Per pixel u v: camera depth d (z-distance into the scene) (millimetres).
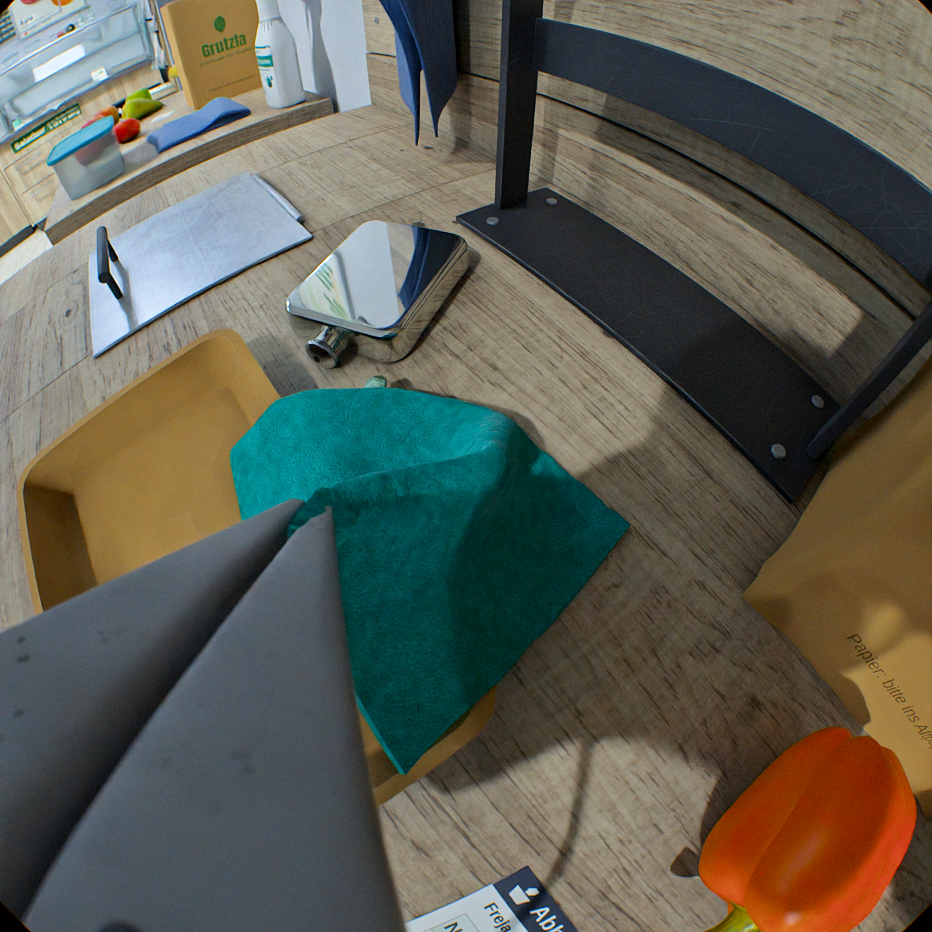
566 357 259
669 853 129
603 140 299
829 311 229
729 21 161
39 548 168
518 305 282
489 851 135
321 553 80
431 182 374
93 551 191
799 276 235
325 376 251
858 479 170
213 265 309
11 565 185
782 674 165
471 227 323
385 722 110
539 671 173
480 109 380
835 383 250
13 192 1910
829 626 151
